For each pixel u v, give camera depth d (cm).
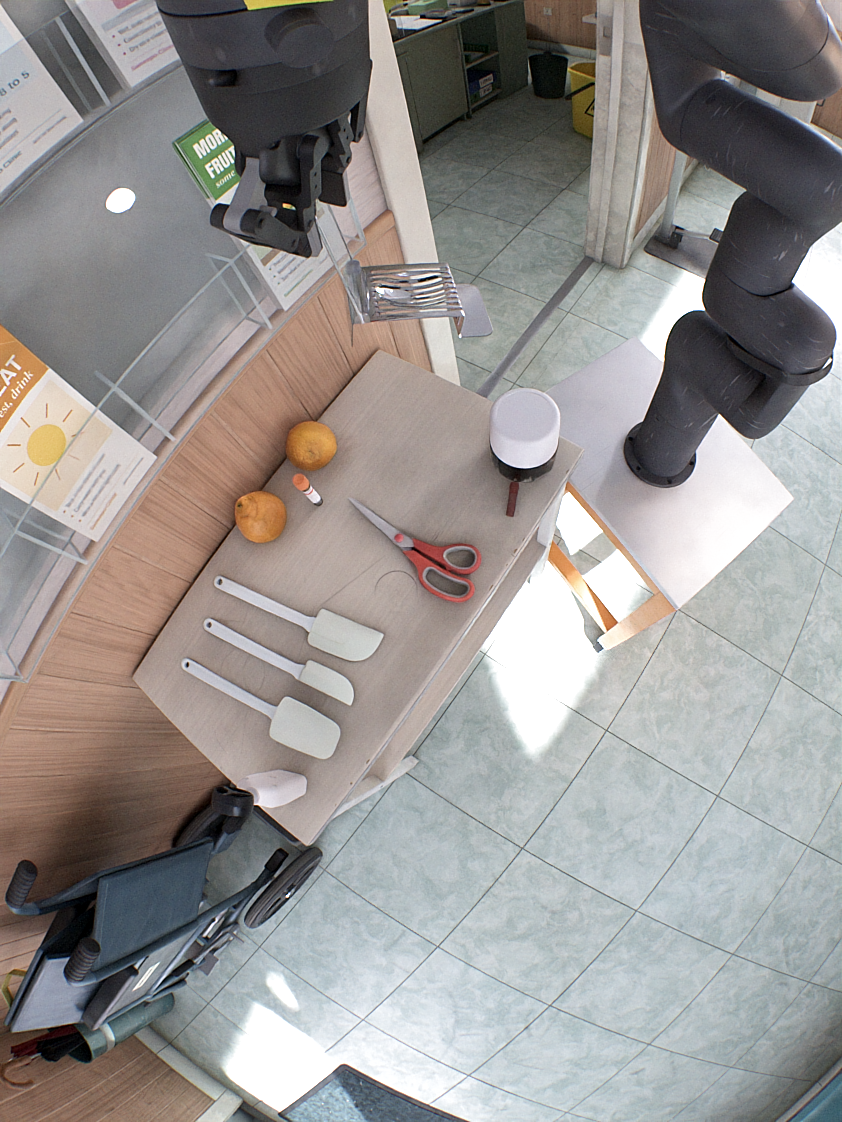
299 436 65.1
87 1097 53.5
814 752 112.1
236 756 59.6
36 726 51.3
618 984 99.0
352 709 59.7
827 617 123.9
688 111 25.6
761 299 38.0
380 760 92.9
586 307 171.2
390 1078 94.1
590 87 180.3
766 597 129.7
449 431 70.0
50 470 33.4
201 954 87.7
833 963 83.8
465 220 196.4
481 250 188.1
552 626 137.4
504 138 220.3
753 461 75.1
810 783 109.2
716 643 128.3
